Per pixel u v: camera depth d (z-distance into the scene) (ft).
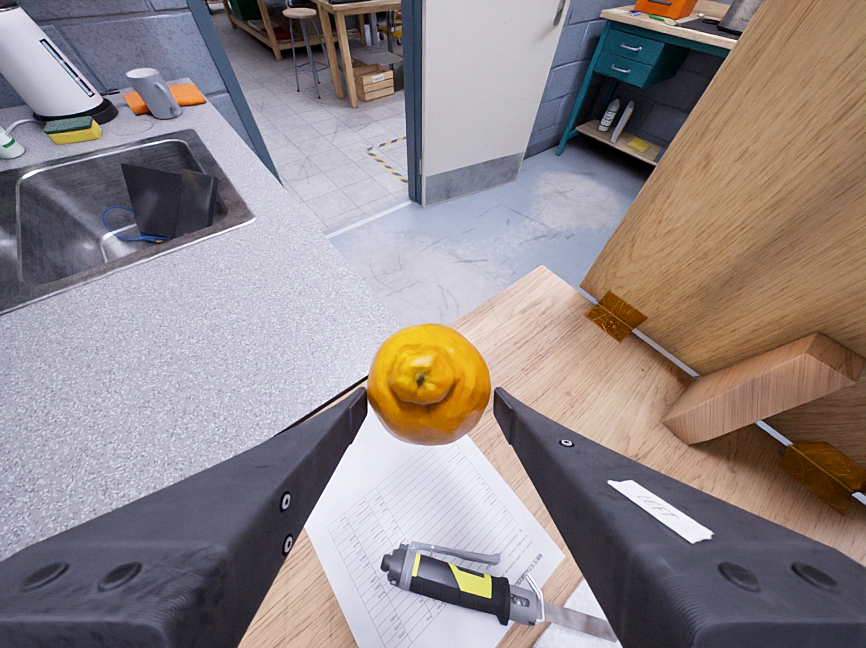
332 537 0.985
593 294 1.589
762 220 0.851
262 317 1.478
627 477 0.228
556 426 0.329
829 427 1.047
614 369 1.380
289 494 0.230
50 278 1.754
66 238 2.140
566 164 8.283
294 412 1.216
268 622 0.867
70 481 1.051
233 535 0.172
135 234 2.595
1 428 1.143
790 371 0.884
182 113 2.740
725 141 0.812
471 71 5.035
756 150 0.776
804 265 0.838
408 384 0.370
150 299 1.517
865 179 0.667
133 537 0.167
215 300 1.528
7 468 1.067
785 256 0.859
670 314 1.284
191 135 2.489
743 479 1.131
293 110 9.670
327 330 1.448
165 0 2.828
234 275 1.630
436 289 5.489
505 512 1.042
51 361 1.307
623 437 1.205
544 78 5.796
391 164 7.959
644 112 7.829
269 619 0.871
